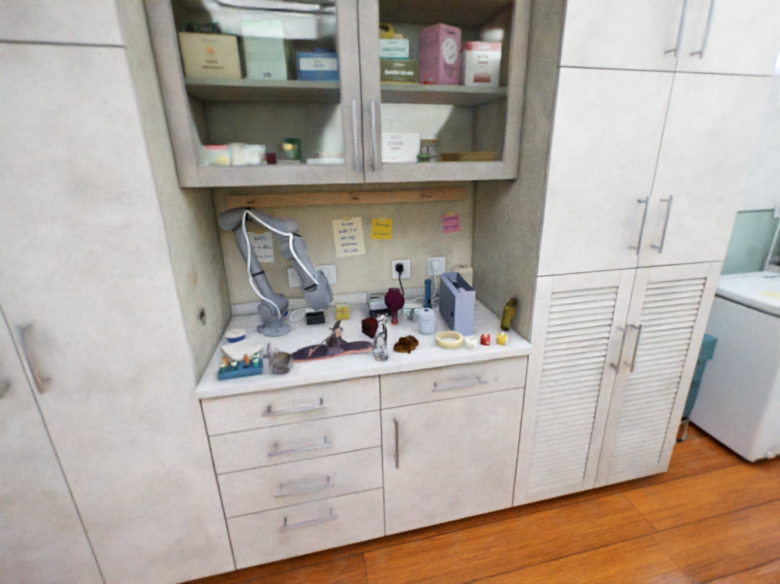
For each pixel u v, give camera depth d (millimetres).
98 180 901
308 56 1160
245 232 1316
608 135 1167
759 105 1258
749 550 1489
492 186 1529
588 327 1398
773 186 2104
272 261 1589
